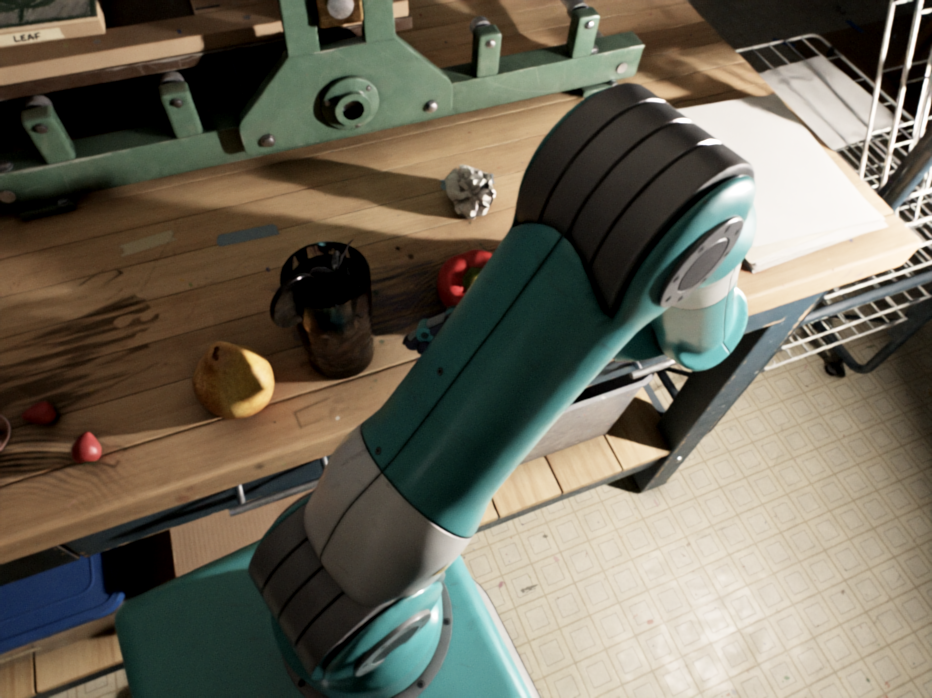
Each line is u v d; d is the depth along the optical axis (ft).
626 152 0.887
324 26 2.303
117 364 2.219
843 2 9.306
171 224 2.563
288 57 2.374
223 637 1.832
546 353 0.993
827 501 5.254
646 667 4.528
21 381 2.166
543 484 4.339
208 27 2.402
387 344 2.321
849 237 2.721
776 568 4.944
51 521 1.928
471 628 1.880
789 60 8.477
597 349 1.004
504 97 2.966
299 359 2.268
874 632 4.735
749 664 4.574
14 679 3.573
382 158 2.826
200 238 2.533
